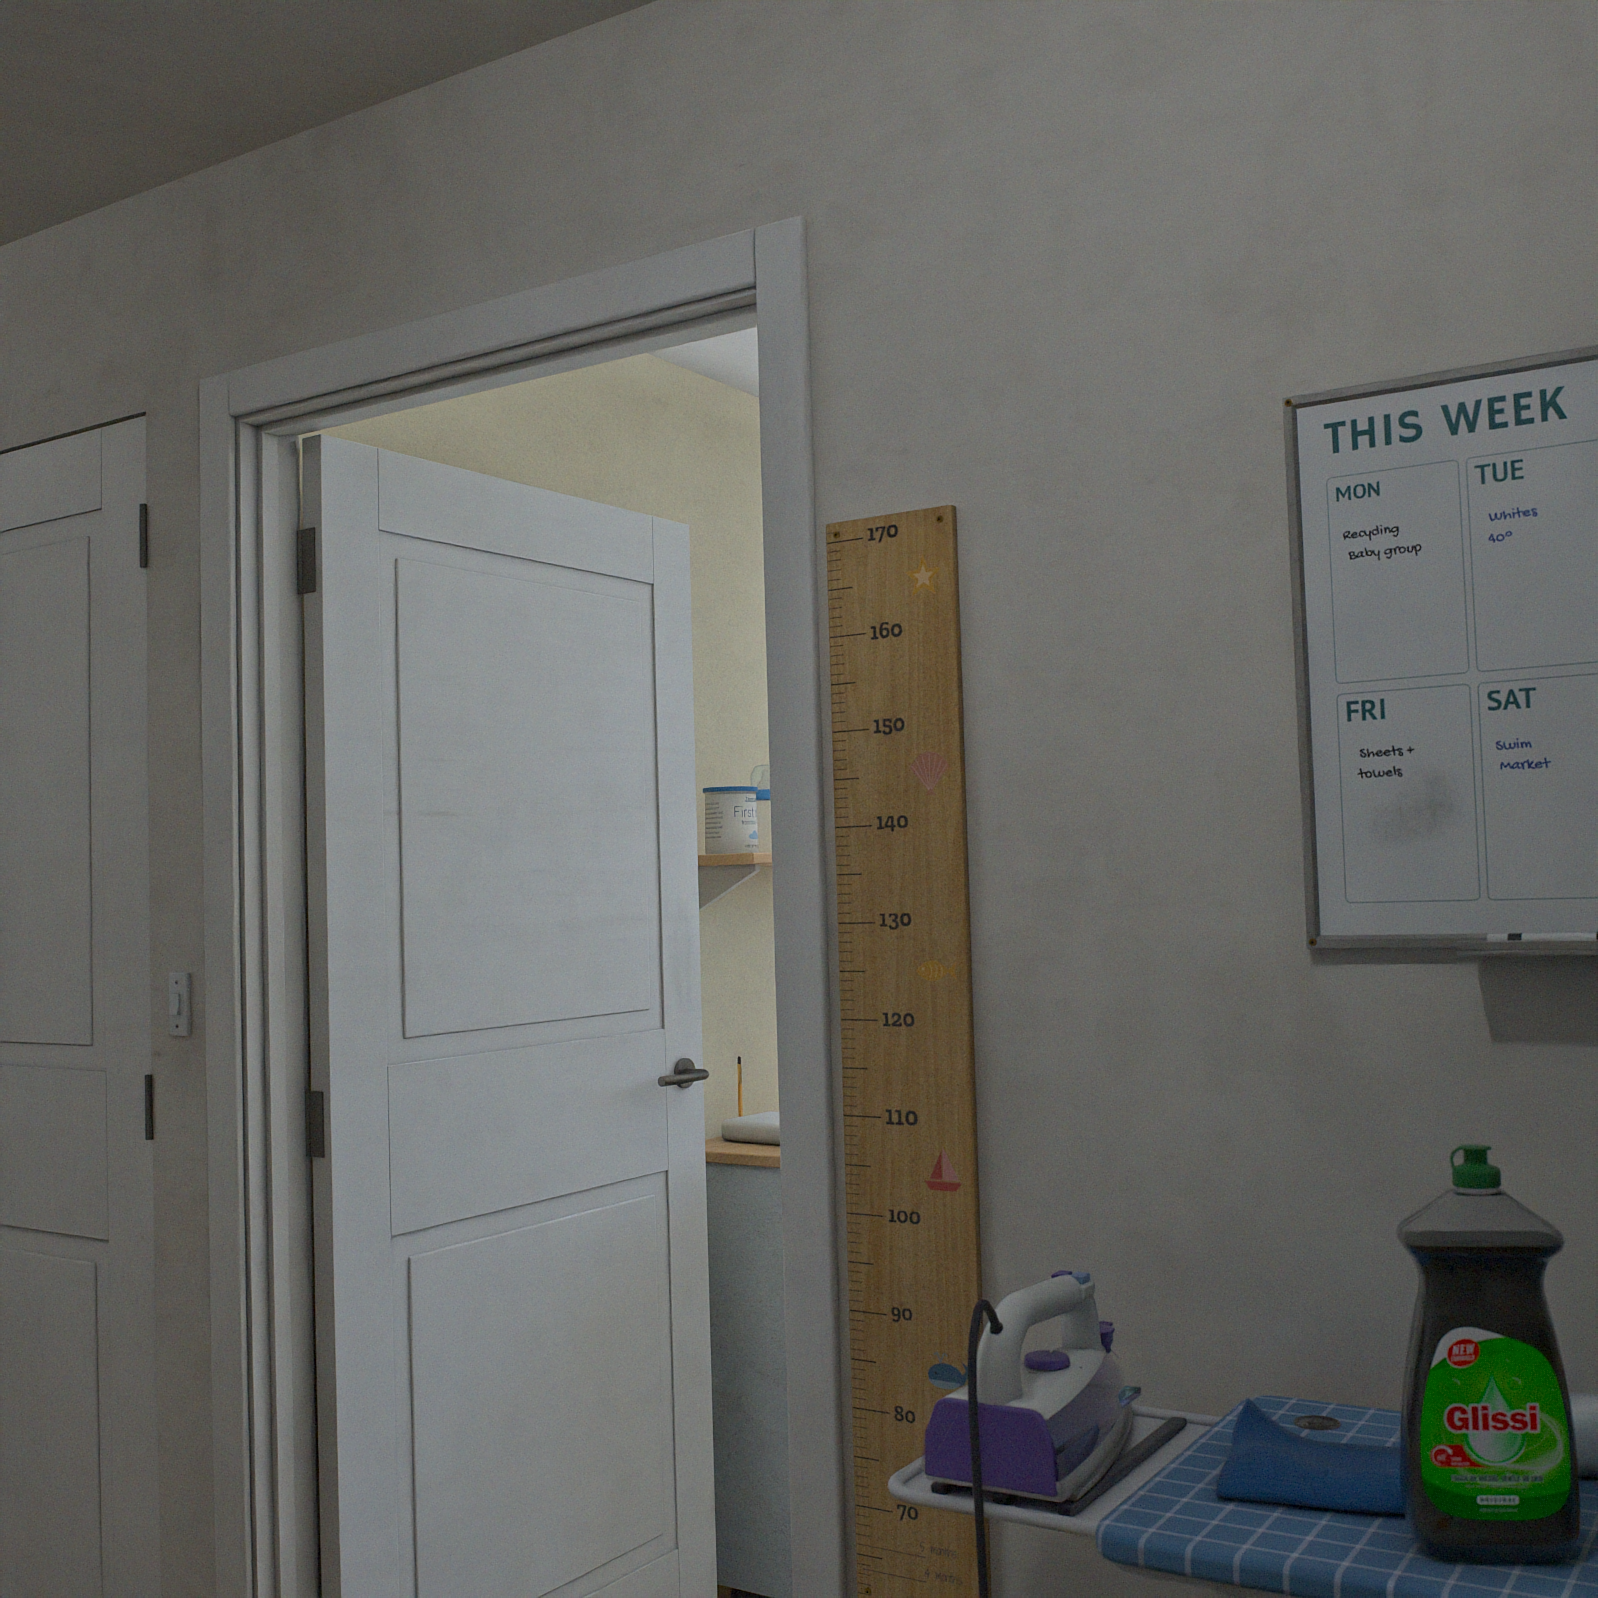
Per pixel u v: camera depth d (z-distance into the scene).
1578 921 1.435
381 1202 2.438
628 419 3.266
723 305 1.946
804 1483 1.817
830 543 1.834
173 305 2.442
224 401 2.356
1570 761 1.442
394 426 2.746
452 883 2.586
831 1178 1.814
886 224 1.822
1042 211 1.726
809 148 1.876
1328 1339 1.545
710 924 3.407
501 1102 2.645
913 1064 1.764
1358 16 1.563
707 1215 3.183
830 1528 1.798
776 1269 3.100
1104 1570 1.651
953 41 1.785
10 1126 2.600
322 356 2.255
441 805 2.576
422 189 2.186
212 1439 2.333
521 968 2.698
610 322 2.017
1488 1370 1.145
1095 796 1.680
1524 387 1.469
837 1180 1.822
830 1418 1.802
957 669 1.751
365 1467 2.387
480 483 2.678
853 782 1.811
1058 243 1.716
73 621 2.551
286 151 2.325
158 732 2.432
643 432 3.304
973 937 1.745
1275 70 1.603
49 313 2.598
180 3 1.962
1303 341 1.583
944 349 1.781
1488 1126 1.478
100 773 2.513
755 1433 3.114
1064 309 1.711
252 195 2.359
